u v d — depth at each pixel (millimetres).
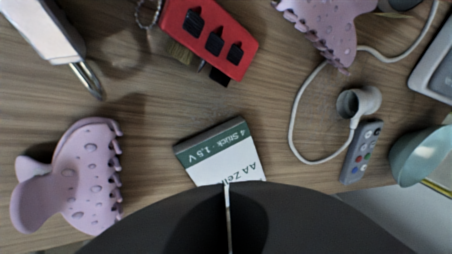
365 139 337
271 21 193
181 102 188
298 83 239
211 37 160
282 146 277
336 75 262
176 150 196
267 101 231
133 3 147
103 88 151
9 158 159
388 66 299
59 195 156
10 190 169
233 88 205
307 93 253
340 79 268
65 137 151
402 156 382
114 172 176
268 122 246
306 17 178
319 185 371
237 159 229
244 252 76
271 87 225
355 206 1359
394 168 400
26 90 146
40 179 143
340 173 384
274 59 211
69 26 125
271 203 58
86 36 145
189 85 185
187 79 182
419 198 1269
